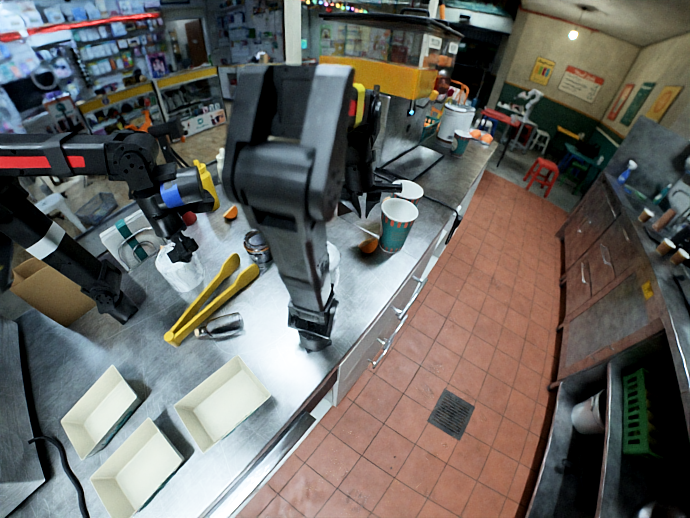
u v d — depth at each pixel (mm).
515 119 2830
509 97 4354
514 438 1031
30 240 223
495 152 3832
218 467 292
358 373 979
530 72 3756
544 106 4000
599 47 2680
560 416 974
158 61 2409
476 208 2472
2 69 1557
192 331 446
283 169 155
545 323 1552
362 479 910
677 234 868
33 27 1564
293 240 212
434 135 1332
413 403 1178
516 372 1300
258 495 812
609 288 1072
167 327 442
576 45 2907
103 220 1922
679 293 662
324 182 154
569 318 1364
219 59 4444
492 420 1108
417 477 921
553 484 748
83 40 2196
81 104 1856
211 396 368
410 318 1536
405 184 675
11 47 1536
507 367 1324
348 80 140
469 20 5119
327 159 150
